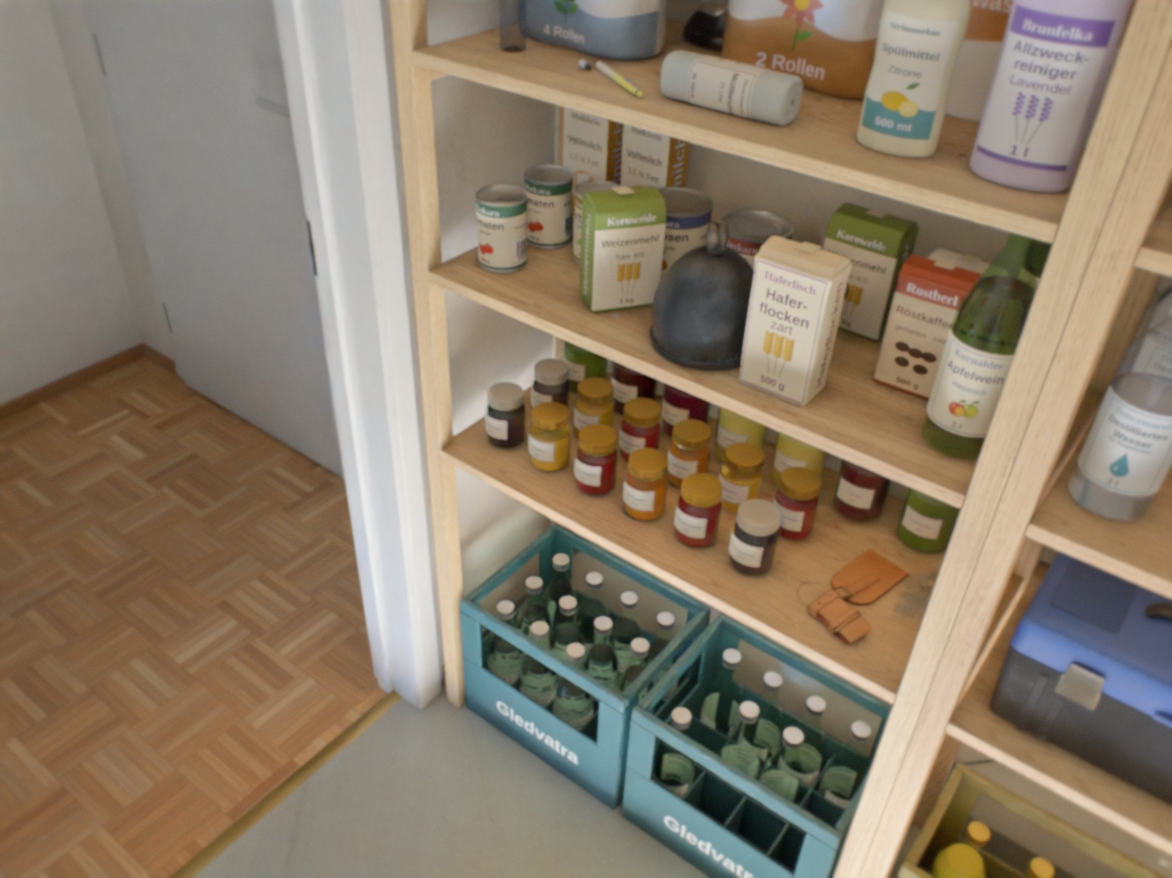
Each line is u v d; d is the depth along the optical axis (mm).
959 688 1199
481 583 1928
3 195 2647
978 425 1086
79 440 2801
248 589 2347
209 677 2130
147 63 2330
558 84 1170
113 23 2340
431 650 2017
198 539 2483
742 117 1092
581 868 1801
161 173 2528
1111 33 846
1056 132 899
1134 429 975
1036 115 898
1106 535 1022
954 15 917
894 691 1275
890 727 1304
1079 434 1218
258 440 2828
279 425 2773
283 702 2082
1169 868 1618
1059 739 1202
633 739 1735
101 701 2070
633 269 1343
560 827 1867
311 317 2403
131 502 2590
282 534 2507
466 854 1816
